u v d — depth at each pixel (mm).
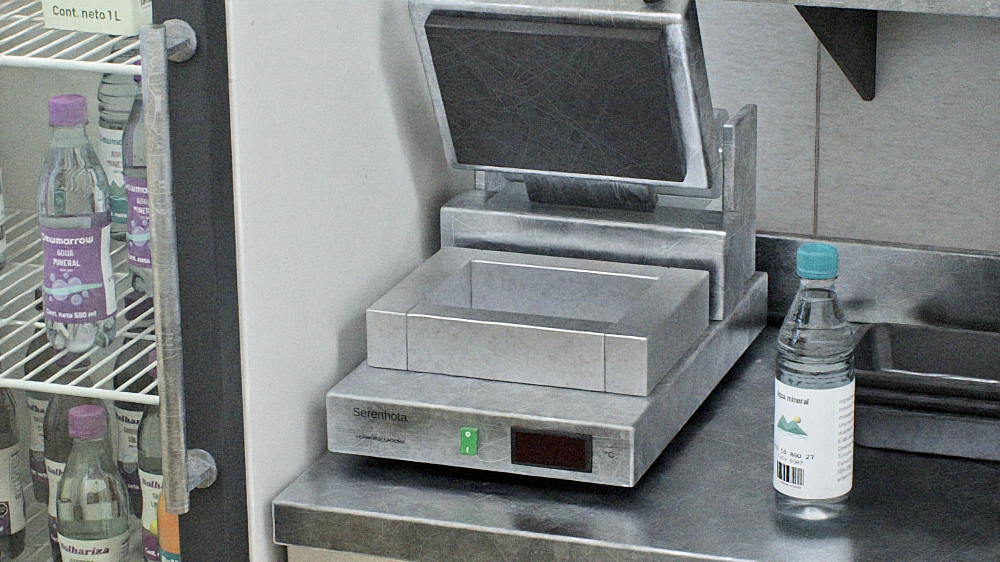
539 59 2491
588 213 2643
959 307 2764
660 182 2579
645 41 2440
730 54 2780
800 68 2760
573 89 2505
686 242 2599
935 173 2747
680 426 2501
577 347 2438
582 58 2476
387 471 2458
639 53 2452
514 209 2658
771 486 2415
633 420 2379
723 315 2609
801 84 2765
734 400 2608
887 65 2731
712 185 2570
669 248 2606
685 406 2510
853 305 2800
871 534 2317
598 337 2428
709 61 2789
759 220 2821
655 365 2445
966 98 2715
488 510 2374
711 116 2539
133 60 2349
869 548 2291
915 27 2711
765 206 2814
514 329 2452
